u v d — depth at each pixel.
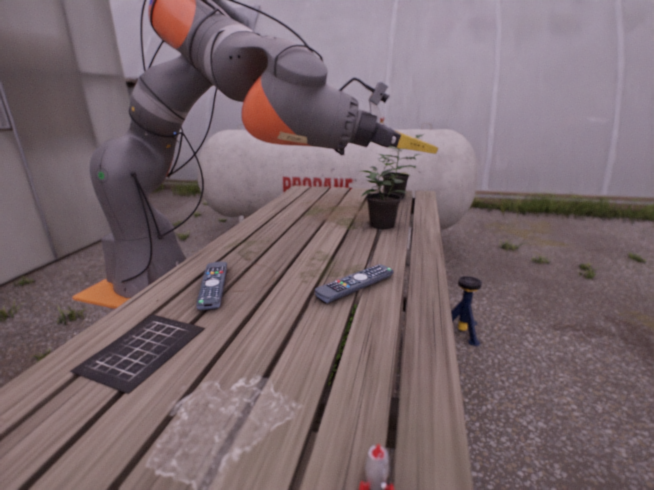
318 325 0.689
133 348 0.633
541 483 1.167
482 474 1.202
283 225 1.246
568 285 2.382
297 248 1.050
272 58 0.577
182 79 0.867
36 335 1.996
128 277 1.042
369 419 0.484
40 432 0.474
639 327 1.933
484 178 4.180
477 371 1.658
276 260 0.974
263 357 0.607
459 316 1.919
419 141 0.646
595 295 2.254
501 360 1.723
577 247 2.970
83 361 0.603
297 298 0.785
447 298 0.770
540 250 2.930
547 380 1.592
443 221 2.588
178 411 0.526
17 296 2.416
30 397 0.532
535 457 1.253
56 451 0.448
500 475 1.197
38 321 2.127
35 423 0.488
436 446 0.443
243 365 0.589
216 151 2.856
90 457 0.439
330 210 1.401
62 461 0.434
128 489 0.401
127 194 0.944
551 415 1.417
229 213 3.095
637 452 1.256
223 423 0.483
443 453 0.434
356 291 0.813
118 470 0.423
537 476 1.189
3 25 2.421
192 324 0.698
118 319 0.723
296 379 0.557
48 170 2.822
